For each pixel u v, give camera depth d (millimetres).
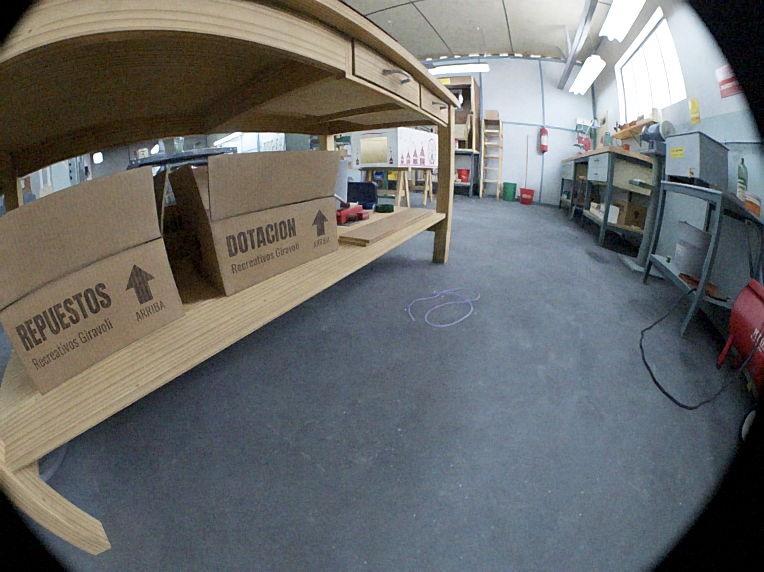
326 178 585
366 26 375
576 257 1332
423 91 739
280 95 550
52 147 326
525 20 1856
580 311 772
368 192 2191
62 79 145
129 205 262
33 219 124
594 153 1618
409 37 3122
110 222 242
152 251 320
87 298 227
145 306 319
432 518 269
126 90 363
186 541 178
